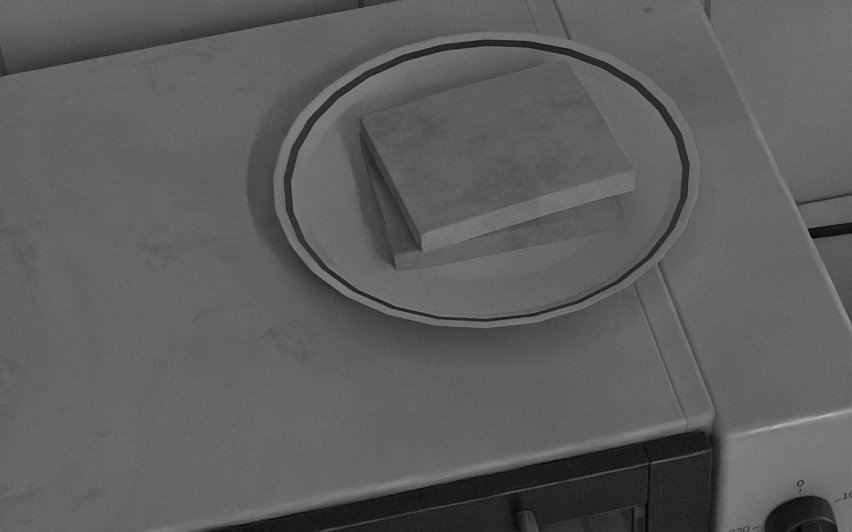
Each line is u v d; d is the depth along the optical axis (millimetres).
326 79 1140
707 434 976
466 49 1126
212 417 988
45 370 1014
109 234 1073
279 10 1241
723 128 1095
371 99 1110
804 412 968
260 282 1044
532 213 1032
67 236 1074
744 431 964
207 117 1126
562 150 1047
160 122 1126
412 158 1049
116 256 1062
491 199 1027
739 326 1005
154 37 1236
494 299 1014
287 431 980
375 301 1007
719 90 1115
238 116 1125
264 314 1029
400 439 973
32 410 998
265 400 993
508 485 956
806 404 970
